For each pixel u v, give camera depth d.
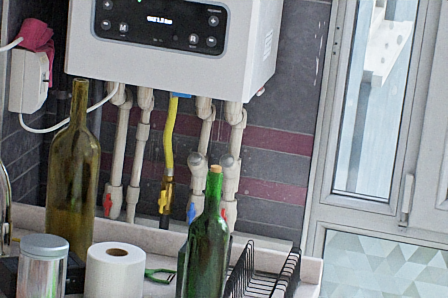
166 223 2.990
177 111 2.999
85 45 2.687
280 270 2.716
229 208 2.951
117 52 2.676
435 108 2.858
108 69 2.689
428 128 2.872
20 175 2.975
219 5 2.616
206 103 2.840
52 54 2.839
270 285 2.675
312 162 2.955
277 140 2.965
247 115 2.965
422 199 2.913
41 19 2.937
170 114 2.870
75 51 2.695
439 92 2.848
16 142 2.909
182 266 2.452
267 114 2.955
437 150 2.880
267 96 2.945
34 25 2.783
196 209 2.967
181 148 3.018
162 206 2.945
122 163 2.996
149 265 2.704
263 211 3.013
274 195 2.997
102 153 3.062
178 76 2.661
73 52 2.697
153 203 3.067
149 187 3.058
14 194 2.952
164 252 2.761
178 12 2.628
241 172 3.001
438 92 2.848
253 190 3.005
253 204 3.014
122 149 2.982
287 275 2.704
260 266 2.723
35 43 2.767
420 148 2.889
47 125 3.075
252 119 2.965
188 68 2.653
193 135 3.004
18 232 2.797
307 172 2.968
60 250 2.346
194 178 2.954
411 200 2.922
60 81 2.991
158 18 2.639
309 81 2.916
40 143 3.070
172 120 2.875
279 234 3.018
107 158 3.063
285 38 2.904
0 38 2.745
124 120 2.962
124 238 2.773
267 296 2.619
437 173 2.892
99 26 2.670
